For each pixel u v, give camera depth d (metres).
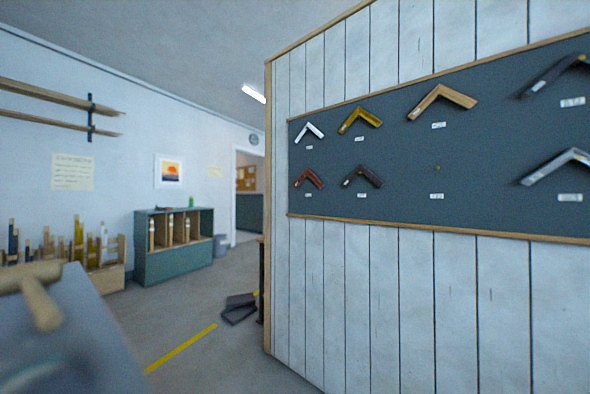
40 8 1.497
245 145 3.940
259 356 1.213
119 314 1.639
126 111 2.310
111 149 2.196
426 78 0.720
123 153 2.285
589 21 0.520
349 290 0.913
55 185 1.857
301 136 1.051
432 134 0.711
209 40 1.790
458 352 0.677
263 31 1.687
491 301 0.629
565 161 0.523
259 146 4.303
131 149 2.349
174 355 1.224
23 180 1.709
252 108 3.194
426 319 0.732
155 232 2.476
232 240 3.632
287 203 1.148
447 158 0.684
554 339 0.553
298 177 1.080
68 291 0.408
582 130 0.517
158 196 2.593
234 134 3.697
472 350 0.656
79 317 0.323
